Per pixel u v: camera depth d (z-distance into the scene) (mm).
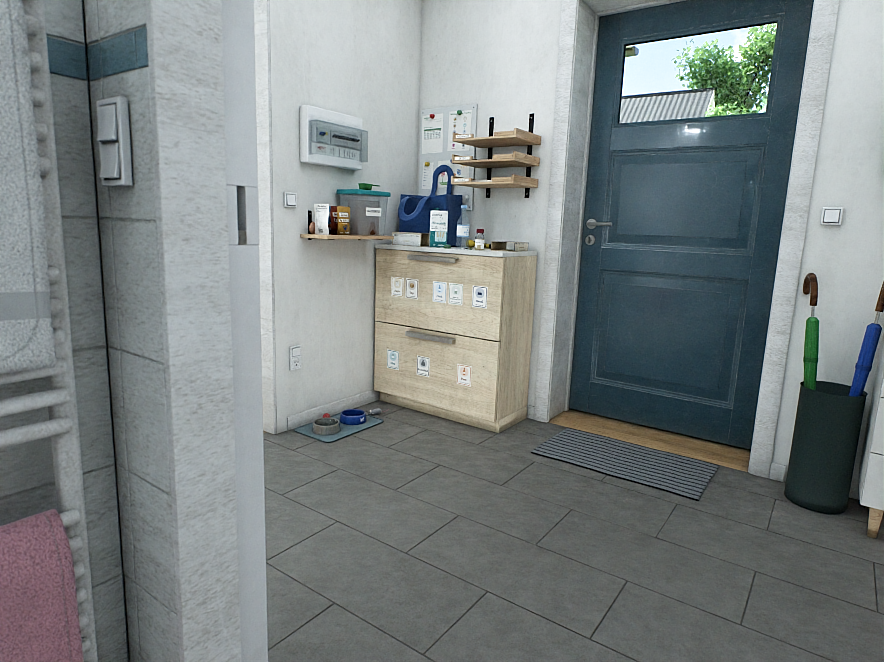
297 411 2771
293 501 2043
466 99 3034
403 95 3099
